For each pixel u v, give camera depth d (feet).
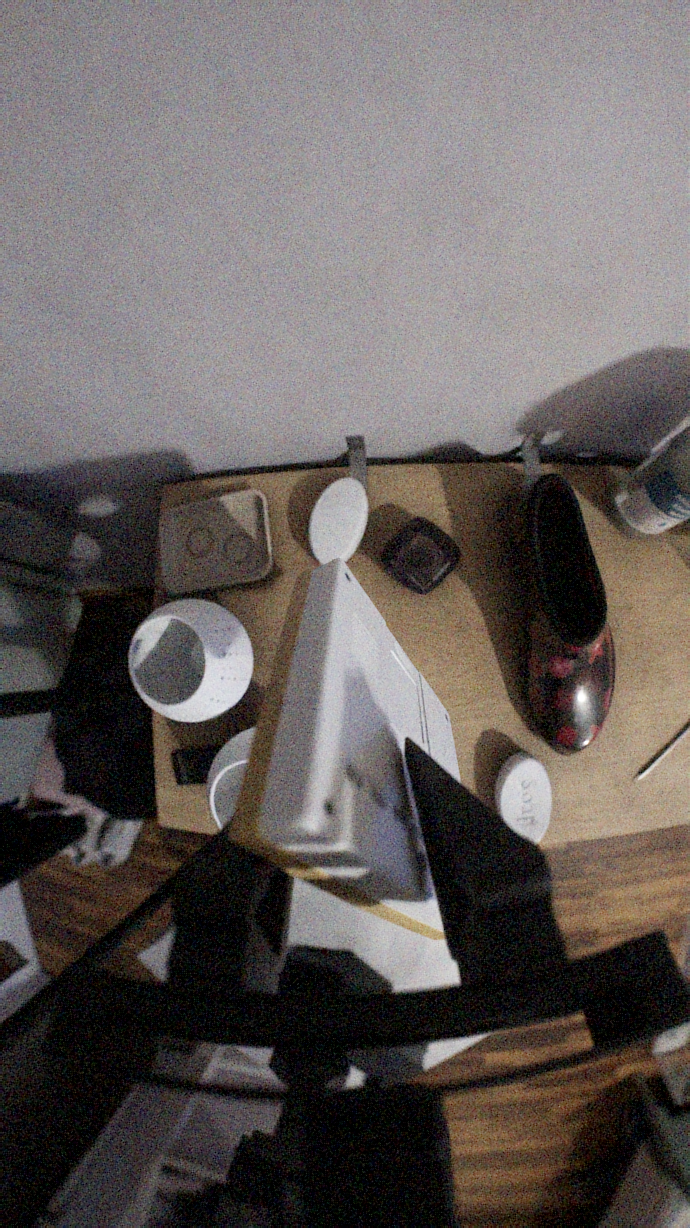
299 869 0.337
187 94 0.301
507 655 1.311
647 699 1.232
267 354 0.919
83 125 0.304
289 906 0.382
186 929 0.260
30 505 1.789
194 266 0.626
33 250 0.496
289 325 0.821
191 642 1.419
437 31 0.233
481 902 0.265
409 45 0.255
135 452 1.378
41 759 3.217
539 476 1.125
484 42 0.240
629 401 1.037
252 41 0.242
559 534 1.252
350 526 1.303
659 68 0.213
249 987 0.234
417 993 0.227
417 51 0.262
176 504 1.514
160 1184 1.363
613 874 3.403
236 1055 3.292
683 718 1.205
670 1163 1.531
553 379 0.986
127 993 0.209
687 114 0.259
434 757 0.631
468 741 1.292
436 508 1.395
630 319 0.717
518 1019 0.217
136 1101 2.573
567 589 1.229
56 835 2.037
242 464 1.552
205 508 1.456
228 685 1.153
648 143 0.325
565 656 1.076
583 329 0.779
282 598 1.419
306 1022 0.204
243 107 0.335
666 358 0.819
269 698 0.438
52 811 3.241
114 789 2.986
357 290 0.722
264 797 0.330
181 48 0.235
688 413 1.041
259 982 0.258
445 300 0.742
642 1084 2.634
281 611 1.414
